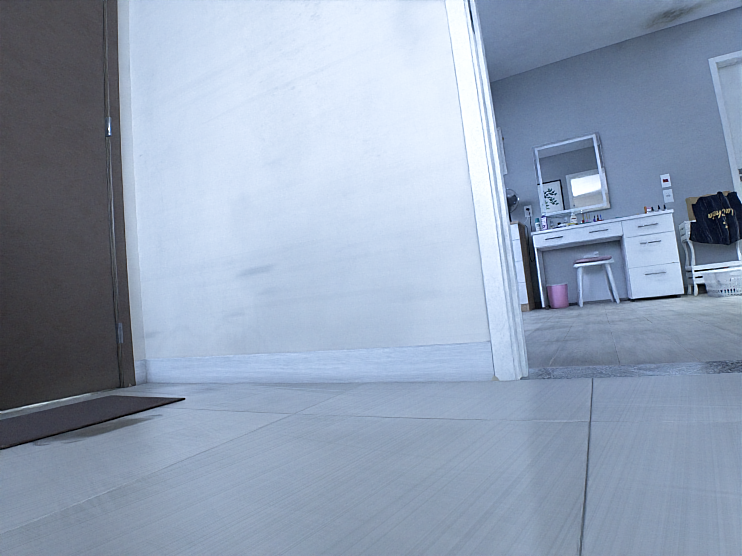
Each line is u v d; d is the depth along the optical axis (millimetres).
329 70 1331
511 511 420
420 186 1180
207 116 1599
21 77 1457
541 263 4312
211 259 1576
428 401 933
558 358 1287
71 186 1580
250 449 719
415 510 446
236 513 480
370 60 1260
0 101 1390
